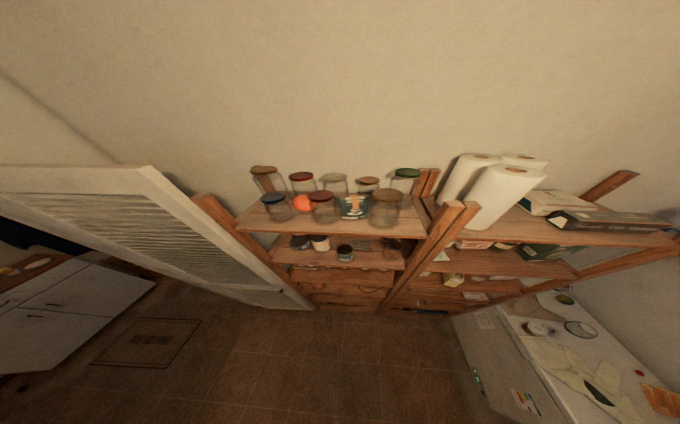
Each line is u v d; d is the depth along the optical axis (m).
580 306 1.048
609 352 0.851
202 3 0.324
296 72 0.398
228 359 1.379
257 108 0.468
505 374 0.987
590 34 0.322
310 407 1.154
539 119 0.443
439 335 1.512
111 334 1.539
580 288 1.112
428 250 0.518
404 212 0.561
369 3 0.311
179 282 1.997
